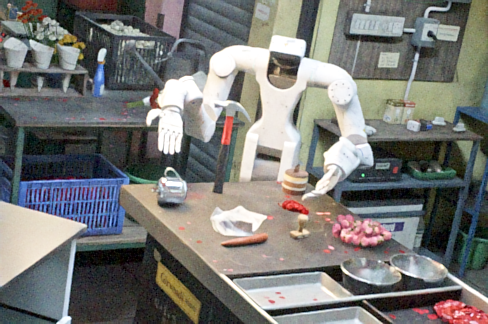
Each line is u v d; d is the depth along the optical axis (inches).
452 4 198.71
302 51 142.35
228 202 130.59
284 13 180.16
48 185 174.27
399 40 195.13
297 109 187.72
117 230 184.56
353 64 191.51
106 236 183.46
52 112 171.93
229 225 120.63
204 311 116.48
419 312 112.20
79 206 178.80
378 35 190.11
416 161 206.52
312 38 183.22
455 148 213.90
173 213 123.39
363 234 125.16
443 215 219.28
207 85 148.33
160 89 202.42
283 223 126.36
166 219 121.03
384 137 186.61
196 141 220.23
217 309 113.84
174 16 222.59
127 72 199.47
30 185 172.47
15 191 168.92
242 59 145.77
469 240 206.74
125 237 184.48
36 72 179.91
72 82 191.93
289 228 124.98
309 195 124.62
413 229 202.34
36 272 113.05
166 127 131.65
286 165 148.98
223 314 112.66
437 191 214.98
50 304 113.57
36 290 113.65
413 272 120.70
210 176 214.94
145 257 130.38
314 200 137.13
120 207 183.15
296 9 181.15
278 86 145.87
